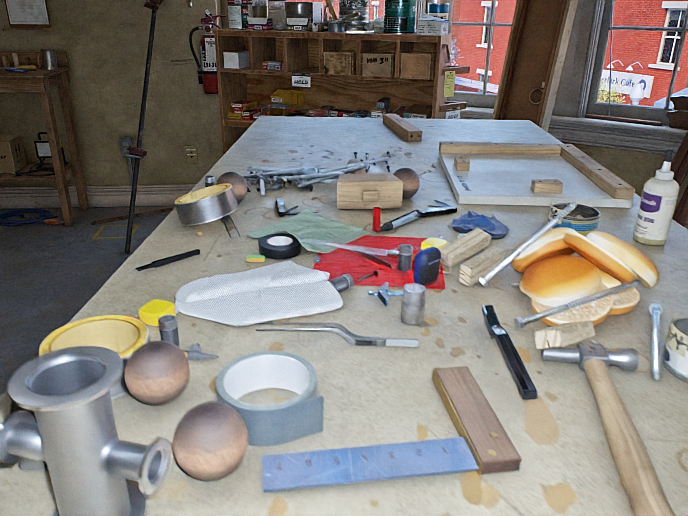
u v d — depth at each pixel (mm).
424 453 533
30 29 3419
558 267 795
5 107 3576
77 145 3657
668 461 540
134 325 668
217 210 1057
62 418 400
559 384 648
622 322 777
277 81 3417
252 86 3481
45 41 3451
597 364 650
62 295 2687
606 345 724
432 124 2053
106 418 424
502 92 3358
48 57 3332
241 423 507
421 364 681
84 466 420
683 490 508
